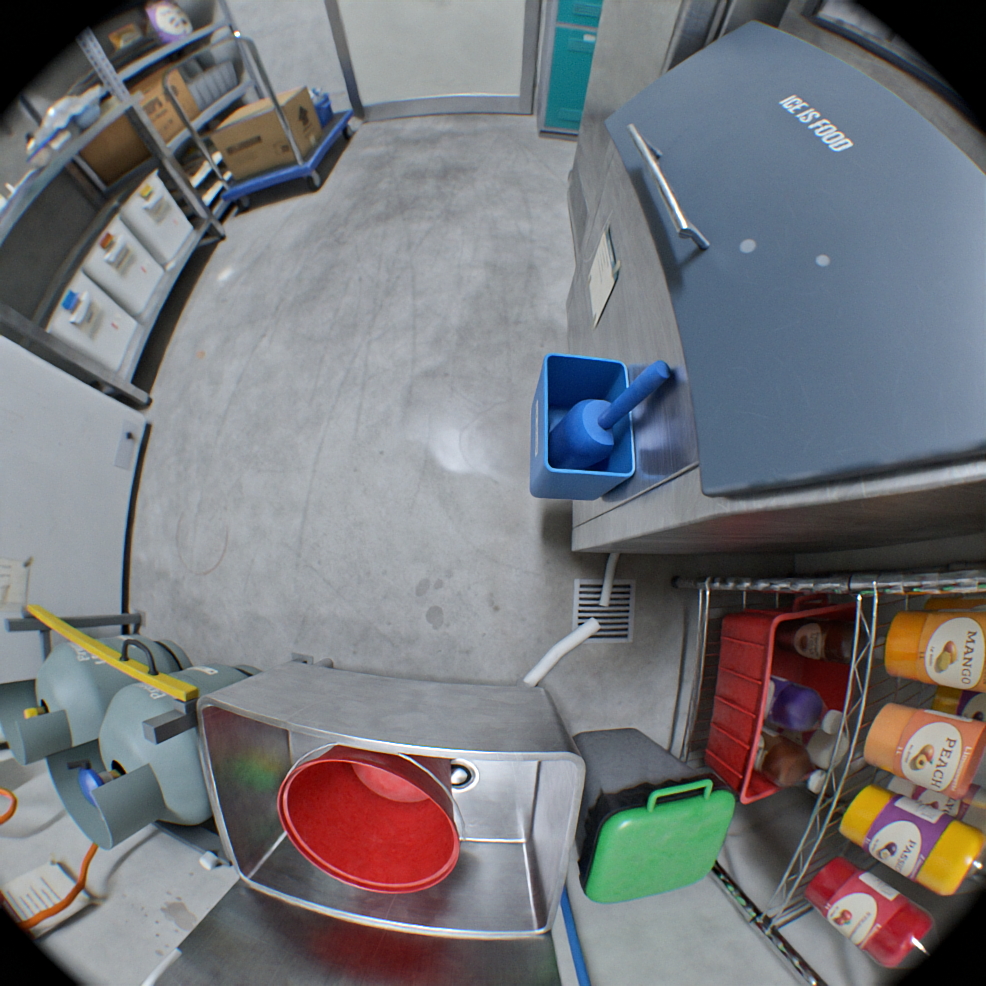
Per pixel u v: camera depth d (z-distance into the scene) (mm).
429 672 774
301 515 831
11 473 344
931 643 166
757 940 169
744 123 143
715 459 209
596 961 232
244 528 825
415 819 513
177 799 320
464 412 871
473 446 857
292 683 504
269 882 319
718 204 191
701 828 355
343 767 552
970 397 62
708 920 259
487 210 1003
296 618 790
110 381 681
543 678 771
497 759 361
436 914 336
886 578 236
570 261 959
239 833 351
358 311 926
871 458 119
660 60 199
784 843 377
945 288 60
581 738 707
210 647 771
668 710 752
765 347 176
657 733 742
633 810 383
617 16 217
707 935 225
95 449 635
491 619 794
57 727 272
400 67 844
